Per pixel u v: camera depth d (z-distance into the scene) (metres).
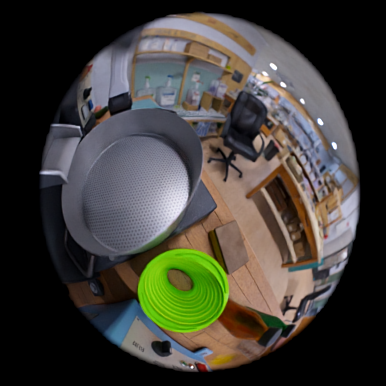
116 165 0.160
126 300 0.083
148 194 0.158
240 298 0.151
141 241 0.123
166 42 0.283
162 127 0.210
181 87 1.078
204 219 0.222
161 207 0.156
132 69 0.455
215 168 1.512
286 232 1.006
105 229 0.107
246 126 1.182
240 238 0.188
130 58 0.301
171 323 0.057
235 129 1.289
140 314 0.070
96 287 0.060
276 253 1.148
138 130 0.207
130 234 0.122
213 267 0.112
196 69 0.894
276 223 1.416
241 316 0.123
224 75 1.088
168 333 0.075
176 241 0.184
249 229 1.211
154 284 0.099
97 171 0.138
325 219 0.659
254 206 1.415
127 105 0.188
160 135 0.230
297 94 1.489
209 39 0.381
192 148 0.183
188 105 1.180
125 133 0.191
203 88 1.269
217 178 1.432
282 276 0.970
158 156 0.200
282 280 0.932
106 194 0.131
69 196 0.060
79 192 0.094
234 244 0.179
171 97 0.945
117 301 0.079
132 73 0.506
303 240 0.834
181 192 0.179
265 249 1.135
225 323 0.111
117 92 0.128
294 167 0.698
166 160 0.200
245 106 0.996
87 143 0.101
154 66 0.601
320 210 0.702
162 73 0.755
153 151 0.202
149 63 0.522
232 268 0.155
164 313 0.069
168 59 0.599
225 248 0.171
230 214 0.246
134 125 0.190
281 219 1.075
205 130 1.482
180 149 0.226
